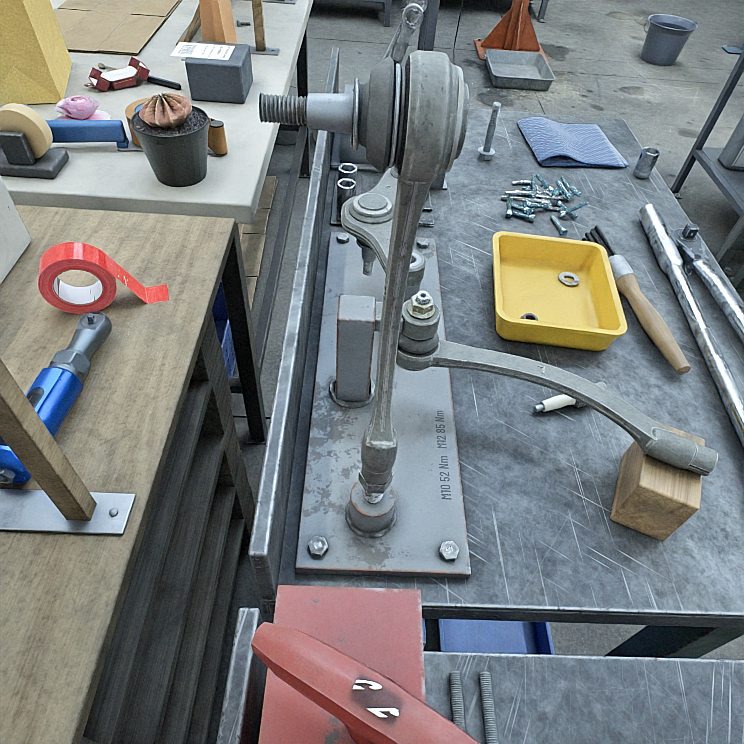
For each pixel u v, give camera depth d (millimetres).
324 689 176
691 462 404
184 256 763
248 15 1493
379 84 181
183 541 834
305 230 551
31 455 416
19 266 726
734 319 602
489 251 683
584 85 3376
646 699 364
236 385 1346
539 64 3482
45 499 509
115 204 894
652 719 357
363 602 234
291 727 202
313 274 582
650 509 419
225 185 926
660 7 4627
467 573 402
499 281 588
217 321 1803
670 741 349
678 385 554
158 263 749
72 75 1169
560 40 3899
